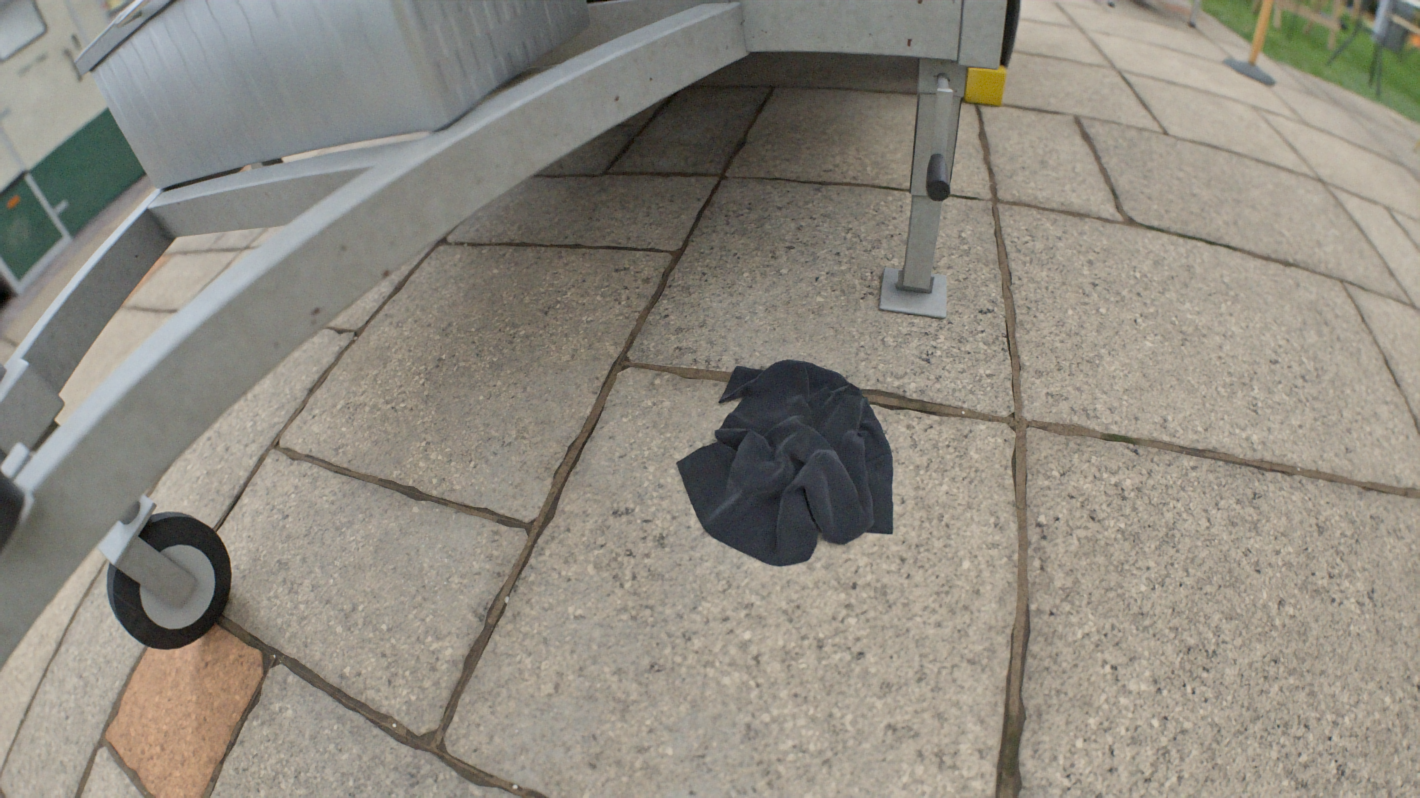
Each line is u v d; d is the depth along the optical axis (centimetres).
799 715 54.9
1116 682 50.3
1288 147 121.7
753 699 56.6
